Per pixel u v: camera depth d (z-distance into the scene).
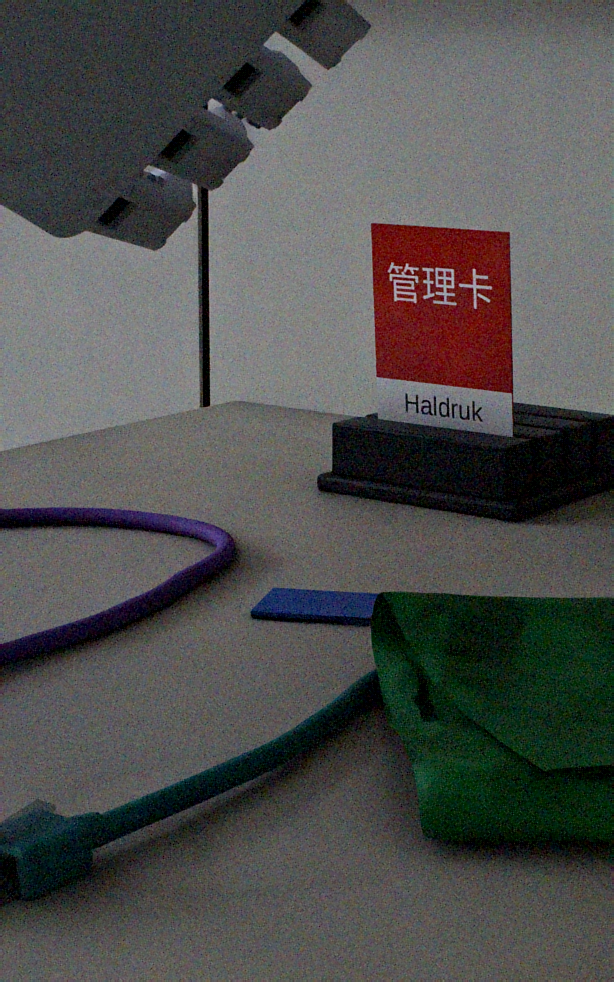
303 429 0.784
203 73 0.397
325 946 0.328
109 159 0.399
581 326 0.750
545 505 0.642
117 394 0.899
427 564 0.577
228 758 0.417
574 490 0.657
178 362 0.874
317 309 0.823
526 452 0.638
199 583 0.555
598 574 0.567
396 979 0.316
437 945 0.328
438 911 0.342
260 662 0.483
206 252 0.856
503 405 0.644
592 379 0.752
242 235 0.839
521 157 0.752
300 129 0.811
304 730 0.418
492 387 0.645
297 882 0.354
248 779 0.399
